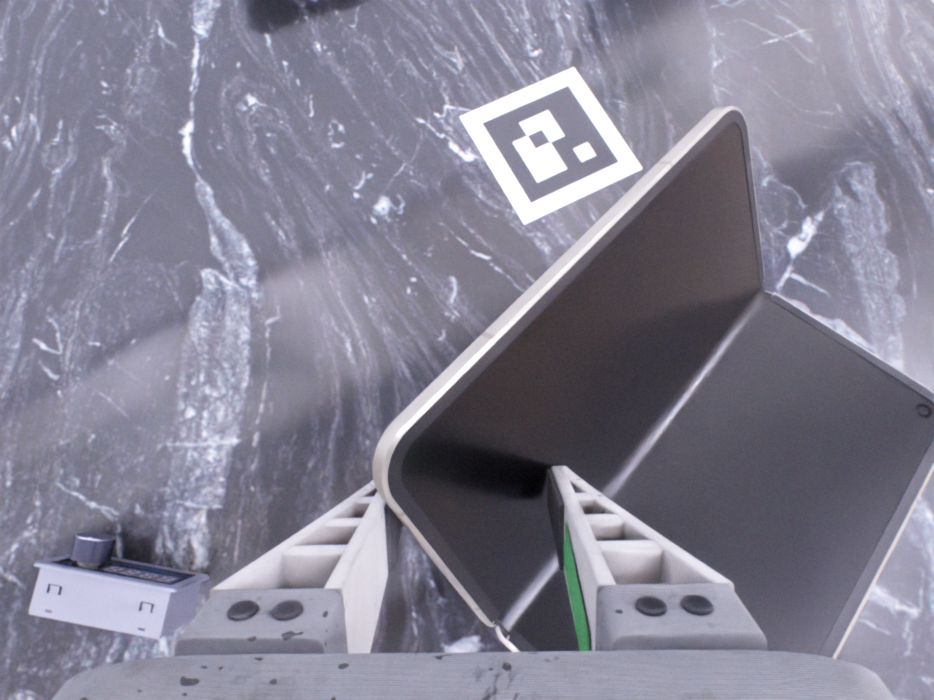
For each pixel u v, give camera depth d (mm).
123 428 377
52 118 434
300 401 384
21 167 423
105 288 401
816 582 172
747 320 215
